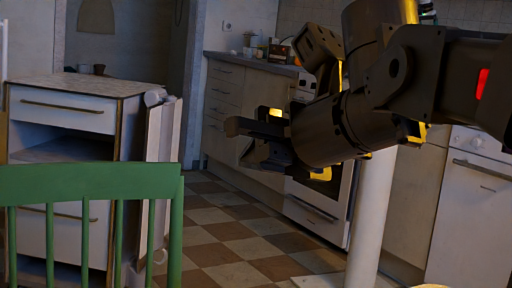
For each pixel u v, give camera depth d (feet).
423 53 1.183
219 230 10.589
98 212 6.824
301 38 1.719
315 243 10.479
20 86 6.725
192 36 13.690
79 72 18.171
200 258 9.306
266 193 12.334
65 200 3.679
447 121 1.162
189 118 14.011
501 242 7.446
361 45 1.469
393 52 1.253
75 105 6.627
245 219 11.309
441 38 1.126
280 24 14.605
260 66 11.798
